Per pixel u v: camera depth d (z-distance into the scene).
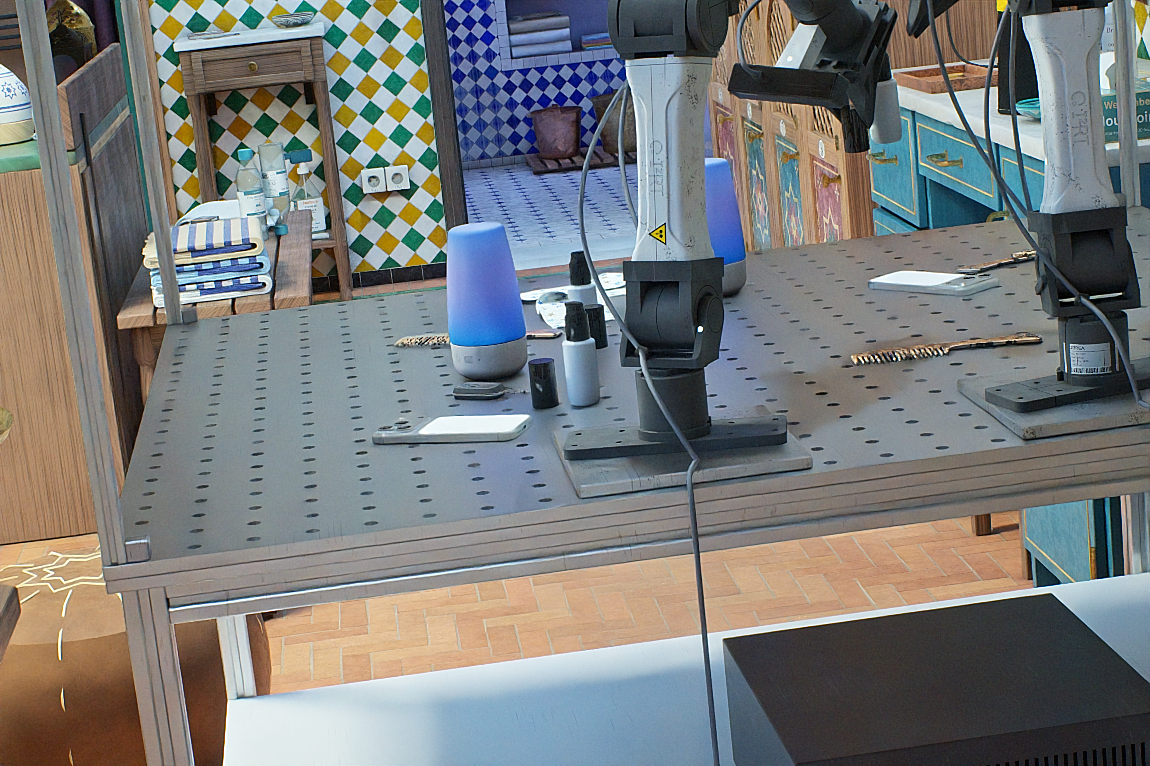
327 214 7.370
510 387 2.440
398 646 3.944
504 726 2.886
